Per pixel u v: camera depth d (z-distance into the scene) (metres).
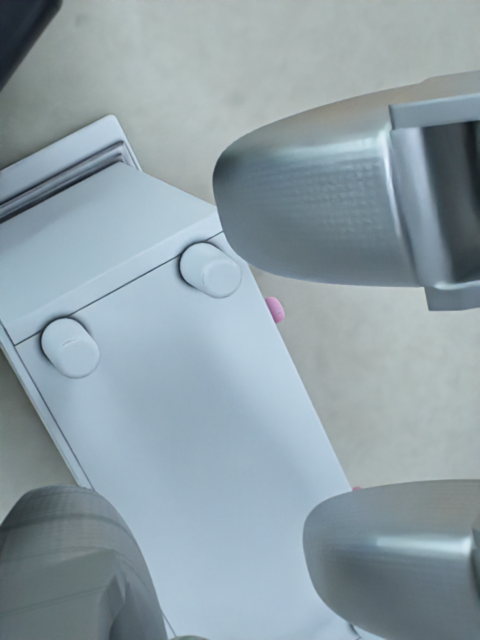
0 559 0.119
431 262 0.143
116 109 0.251
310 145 0.147
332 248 0.148
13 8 0.203
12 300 0.191
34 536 0.123
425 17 0.269
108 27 0.246
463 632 0.161
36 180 0.246
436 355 0.291
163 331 0.189
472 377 0.296
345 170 0.143
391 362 0.287
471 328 0.292
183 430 0.194
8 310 0.187
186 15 0.251
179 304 0.189
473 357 0.295
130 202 0.214
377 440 0.291
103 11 0.245
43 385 0.184
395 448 0.293
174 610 0.201
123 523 0.131
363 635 0.209
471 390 0.297
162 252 0.186
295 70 0.262
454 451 0.299
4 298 0.194
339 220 0.146
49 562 0.117
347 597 0.173
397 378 0.289
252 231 0.156
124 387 0.189
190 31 0.252
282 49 0.260
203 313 0.190
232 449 0.198
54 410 0.186
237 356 0.194
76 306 0.183
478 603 0.159
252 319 0.193
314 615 0.211
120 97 0.251
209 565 0.201
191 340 0.191
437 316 0.288
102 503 0.133
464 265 0.146
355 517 0.172
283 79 0.262
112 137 0.249
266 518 0.203
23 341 0.182
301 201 0.148
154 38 0.250
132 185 0.225
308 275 0.154
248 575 0.204
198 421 0.194
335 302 0.278
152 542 0.197
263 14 0.257
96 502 0.133
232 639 0.206
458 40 0.273
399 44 0.269
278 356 0.197
